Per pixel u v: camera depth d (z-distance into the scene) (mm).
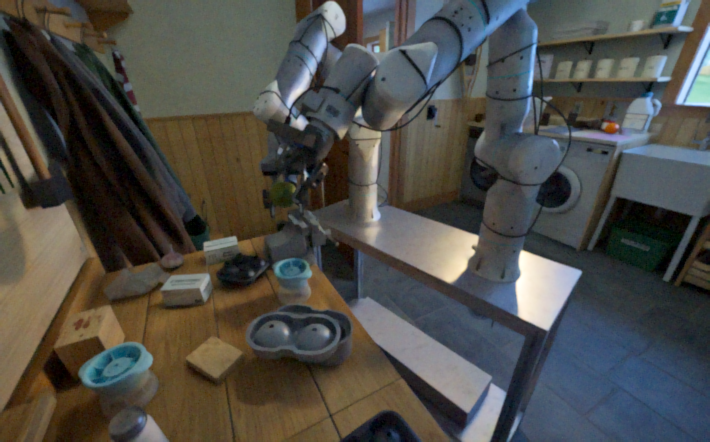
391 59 520
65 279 624
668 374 1496
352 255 2299
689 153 2187
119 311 707
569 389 1434
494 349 1655
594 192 2354
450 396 1161
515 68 705
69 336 523
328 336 522
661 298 1998
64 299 673
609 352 1620
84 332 531
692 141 2195
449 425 1158
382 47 4799
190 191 2228
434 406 1227
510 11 580
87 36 1328
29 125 729
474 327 1807
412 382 1293
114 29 1716
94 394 517
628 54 2462
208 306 715
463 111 3063
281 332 527
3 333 426
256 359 575
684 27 2054
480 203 3351
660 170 2020
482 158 861
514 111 750
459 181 3545
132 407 385
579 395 1406
